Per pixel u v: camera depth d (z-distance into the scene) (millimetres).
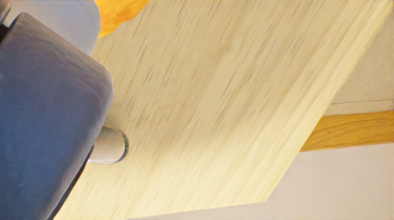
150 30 343
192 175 422
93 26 64
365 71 2099
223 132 407
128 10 255
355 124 2183
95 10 65
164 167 410
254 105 400
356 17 382
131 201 420
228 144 415
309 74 399
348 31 387
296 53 385
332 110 2165
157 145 396
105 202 413
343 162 2105
